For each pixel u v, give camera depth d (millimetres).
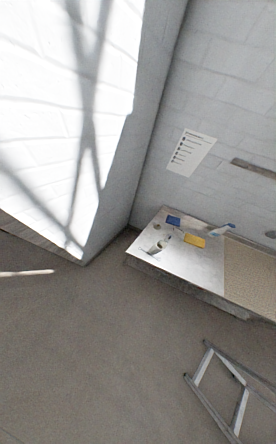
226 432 627
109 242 1665
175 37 431
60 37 221
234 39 405
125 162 685
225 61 444
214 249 1030
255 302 779
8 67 196
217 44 424
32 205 382
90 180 535
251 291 828
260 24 371
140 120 561
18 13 176
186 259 890
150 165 913
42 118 270
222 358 1048
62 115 298
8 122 233
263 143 577
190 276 802
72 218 602
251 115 522
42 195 388
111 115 414
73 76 269
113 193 808
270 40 384
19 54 197
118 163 633
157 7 322
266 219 891
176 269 814
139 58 369
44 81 238
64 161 378
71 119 320
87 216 713
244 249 1120
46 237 530
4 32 176
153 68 436
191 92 538
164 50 427
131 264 1416
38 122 269
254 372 774
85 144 401
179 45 455
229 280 849
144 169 963
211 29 407
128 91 410
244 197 824
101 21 251
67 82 267
